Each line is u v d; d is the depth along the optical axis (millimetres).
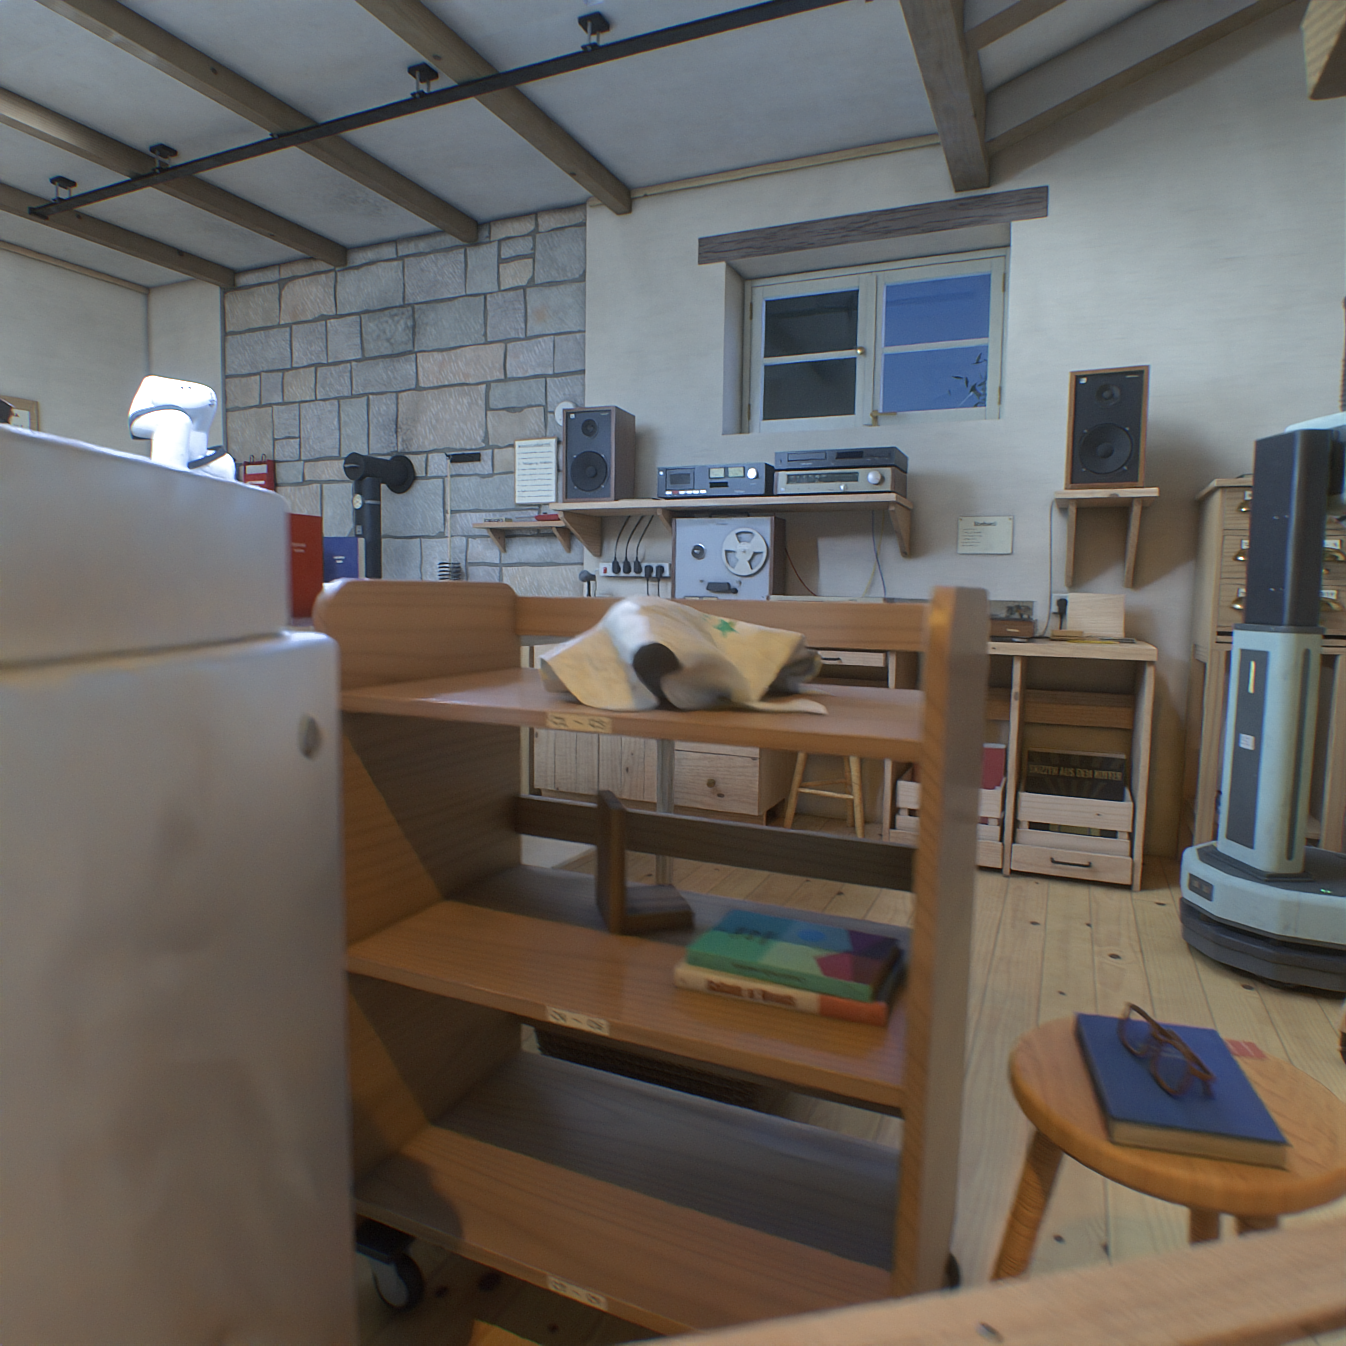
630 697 931
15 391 4426
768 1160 1156
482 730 1293
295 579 1779
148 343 5064
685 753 3319
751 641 995
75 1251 322
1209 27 2693
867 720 856
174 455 2262
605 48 2566
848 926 1154
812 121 3162
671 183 3661
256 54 2776
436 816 1207
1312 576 2032
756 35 2665
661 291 3737
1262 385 2887
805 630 1169
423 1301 1121
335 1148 581
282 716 488
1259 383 2890
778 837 1207
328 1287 564
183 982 390
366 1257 1194
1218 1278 501
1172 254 2962
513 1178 1112
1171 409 3002
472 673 1261
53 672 326
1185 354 2971
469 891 1266
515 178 3647
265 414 4740
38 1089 305
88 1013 329
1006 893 2715
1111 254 3038
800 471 3173
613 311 3836
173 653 422
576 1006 922
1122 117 2988
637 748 3401
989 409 3458
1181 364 2979
